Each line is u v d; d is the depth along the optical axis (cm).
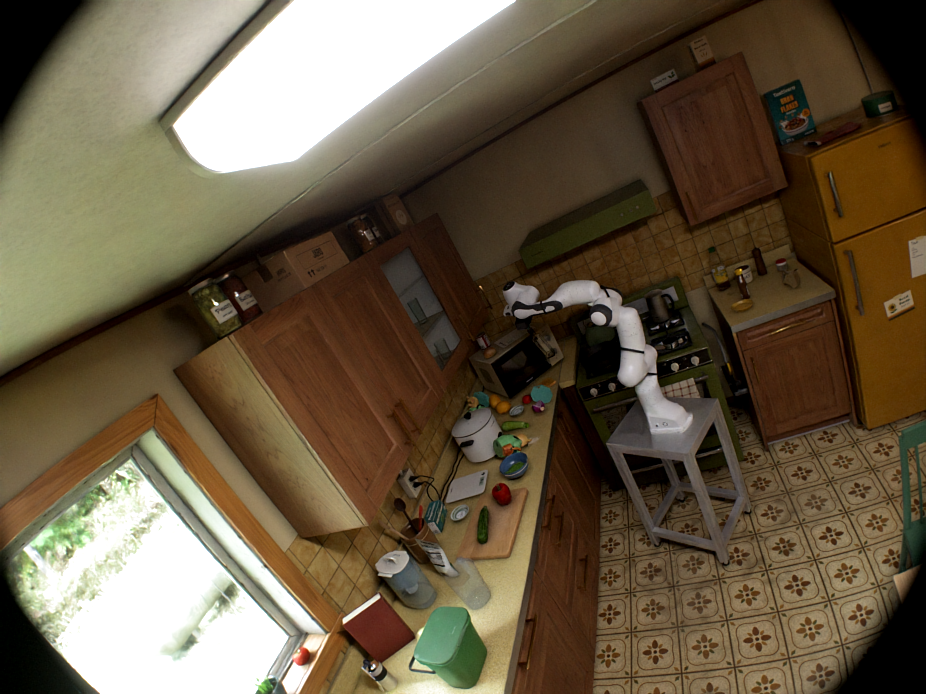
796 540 198.8
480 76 99.1
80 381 108.8
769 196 246.3
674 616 200.9
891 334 196.7
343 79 40.1
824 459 227.6
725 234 262.9
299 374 135.6
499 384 285.0
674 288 277.8
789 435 253.4
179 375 133.4
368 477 146.8
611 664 196.0
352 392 153.4
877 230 180.3
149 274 99.9
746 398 275.8
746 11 208.5
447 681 127.8
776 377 234.8
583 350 302.2
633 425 222.7
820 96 215.1
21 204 36.5
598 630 215.2
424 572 183.9
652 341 264.9
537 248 251.6
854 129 177.3
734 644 174.3
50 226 45.3
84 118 32.0
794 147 203.7
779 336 225.0
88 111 31.5
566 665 166.7
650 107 217.6
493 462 231.2
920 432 121.1
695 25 208.5
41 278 57.4
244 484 142.1
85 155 37.4
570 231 242.5
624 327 191.5
